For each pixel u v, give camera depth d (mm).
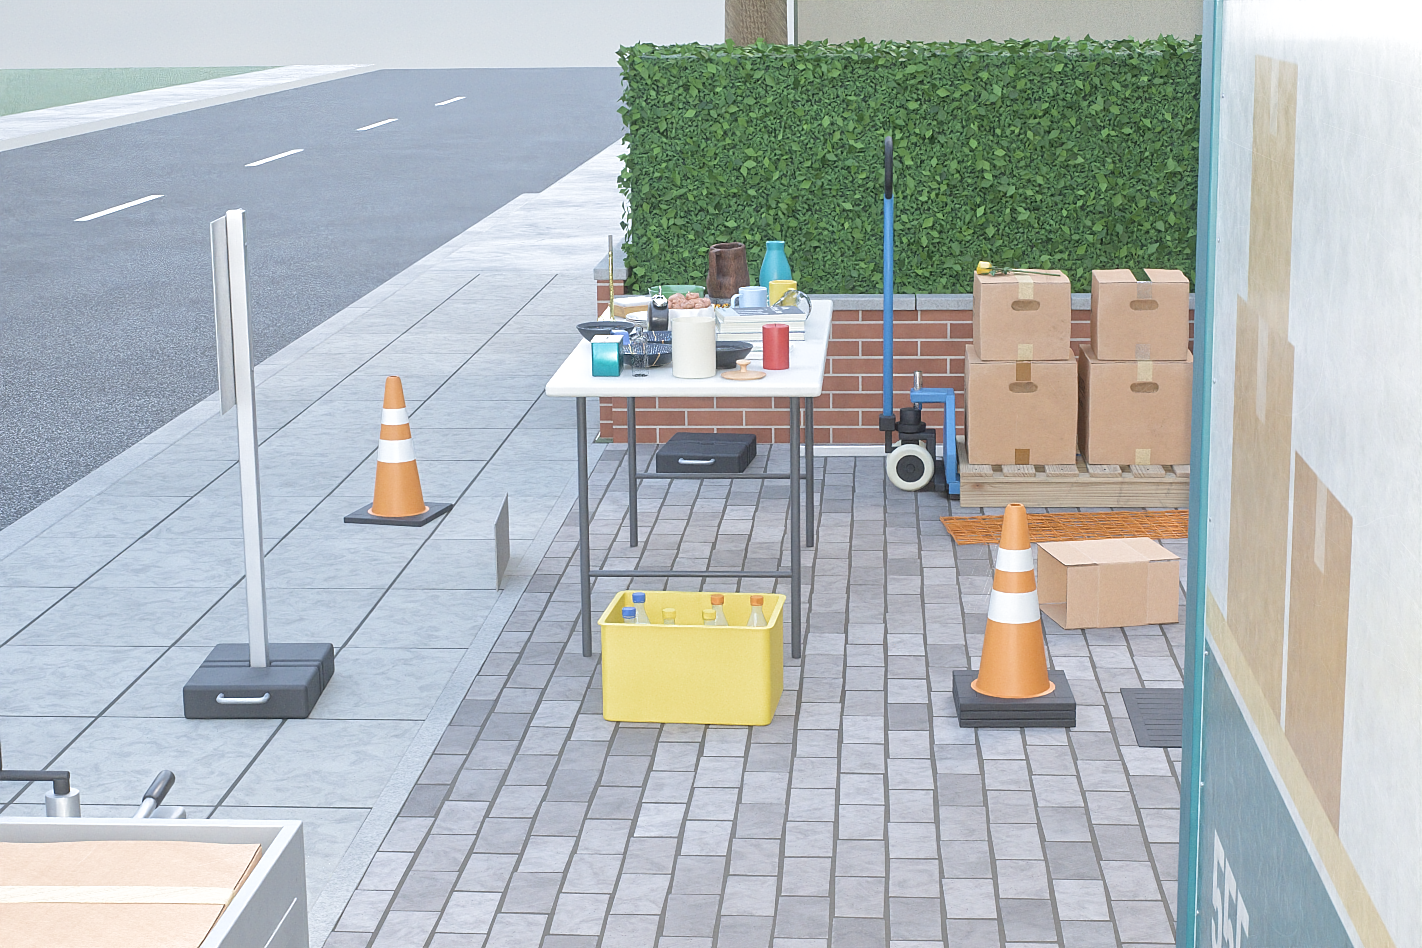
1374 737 2294
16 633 6491
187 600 6801
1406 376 2157
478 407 9730
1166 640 6290
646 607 5901
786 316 6525
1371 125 2313
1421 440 2097
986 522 7632
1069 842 4859
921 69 8727
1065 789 5166
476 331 11765
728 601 5869
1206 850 3474
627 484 8257
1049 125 8765
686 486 8214
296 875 2868
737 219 8911
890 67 8759
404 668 6118
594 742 5518
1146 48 9071
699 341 5934
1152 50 8843
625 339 6309
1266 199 2944
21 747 5531
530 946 4372
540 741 5531
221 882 2739
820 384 5884
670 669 5618
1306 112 2667
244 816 5060
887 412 8087
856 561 7158
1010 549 5600
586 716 5709
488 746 5497
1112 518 7619
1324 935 2549
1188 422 7846
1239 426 3164
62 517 7859
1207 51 3394
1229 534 3253
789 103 8810
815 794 5156
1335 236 2496
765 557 7216
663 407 8914
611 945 4373
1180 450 7866
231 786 5254
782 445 8890
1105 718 5649
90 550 7402
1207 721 3468
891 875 4692
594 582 6955
